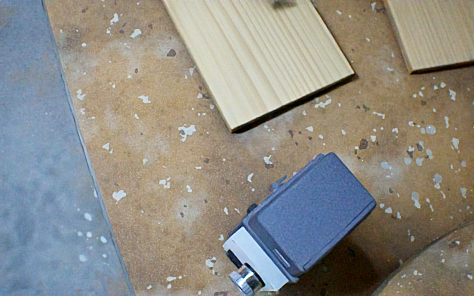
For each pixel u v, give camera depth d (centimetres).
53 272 116.6
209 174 46.6
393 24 53.4
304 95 48.9
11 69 129.7
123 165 45.8
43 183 122.4
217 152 47.3
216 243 44.9
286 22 50.9
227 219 45.6
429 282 41.4
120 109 47.3
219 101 47.5
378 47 52.8
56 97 129.1
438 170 49.7
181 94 48.5
